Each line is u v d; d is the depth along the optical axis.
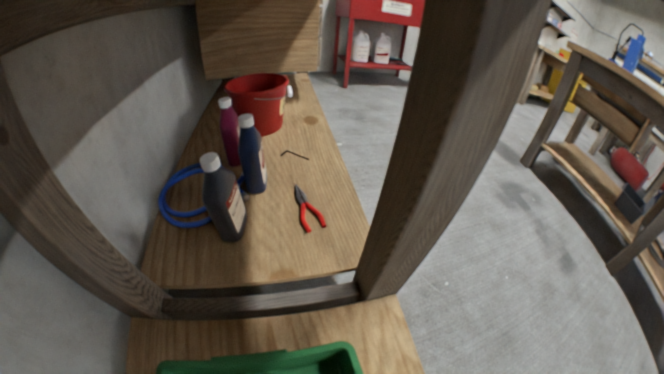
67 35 0.198
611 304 0.494
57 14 0.120
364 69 2.391
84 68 0.274
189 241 0.506
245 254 0.501
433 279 0.700
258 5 0.747
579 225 0.883
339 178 0.720
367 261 0.412
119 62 0.398
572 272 0.668
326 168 0.752
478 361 0.477
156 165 0.636
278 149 0.815
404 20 1.575
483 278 0.694
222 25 0.763
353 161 1.152
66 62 0.217
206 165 0.393
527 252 0.770
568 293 0.596
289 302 0.446
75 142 0.277
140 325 0.326
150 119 0.596
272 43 0.877
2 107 0.068
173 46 0.712
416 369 0.331
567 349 0.426
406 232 0.269
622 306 0.462
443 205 0.248
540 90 2.706
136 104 0.509
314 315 0.412
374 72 2.438
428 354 0.513
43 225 0.137
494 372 0.441
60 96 0.220
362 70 2.395
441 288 0.674
